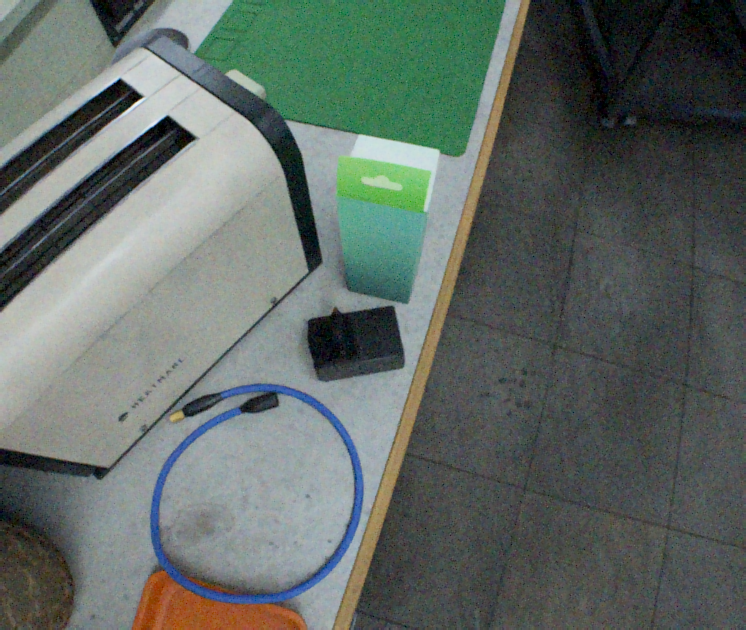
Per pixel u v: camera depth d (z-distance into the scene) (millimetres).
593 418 1245
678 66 1767
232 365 415
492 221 1473
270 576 352
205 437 392
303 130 513
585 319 1351
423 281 444
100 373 283
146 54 305
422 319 430
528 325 1346
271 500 374
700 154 1589
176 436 392
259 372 413
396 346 379
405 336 424
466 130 508
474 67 547
